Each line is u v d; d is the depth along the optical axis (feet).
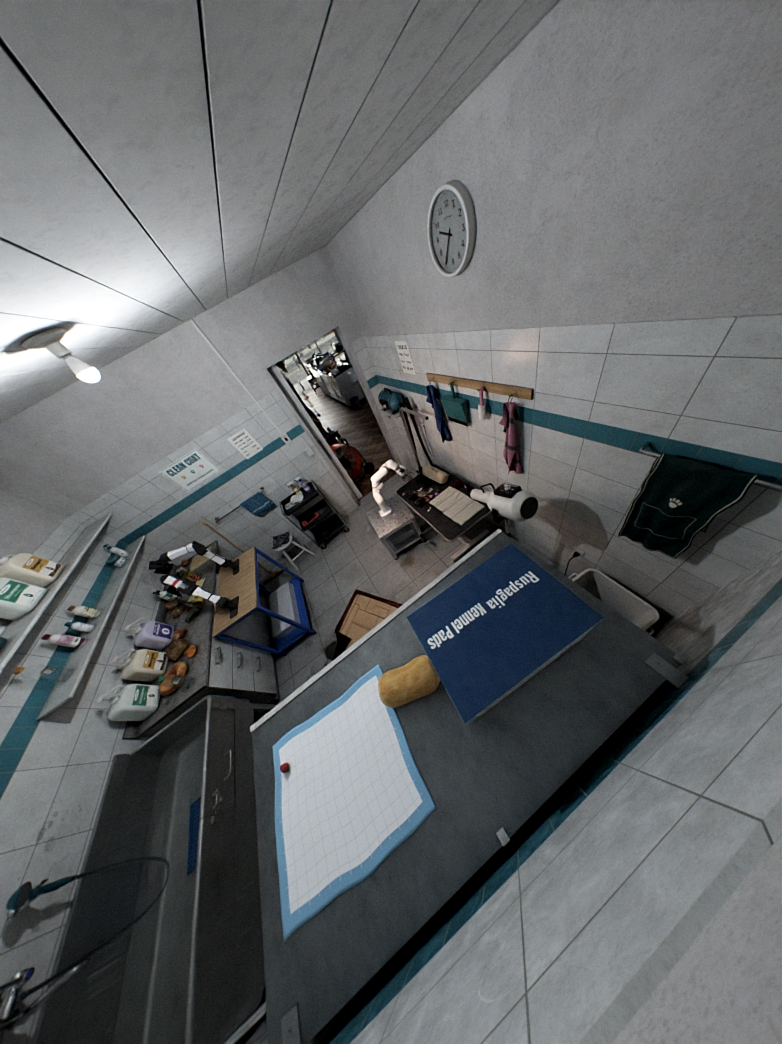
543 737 2.017
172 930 4.021
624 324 2.770
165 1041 3.370
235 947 3.375
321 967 1.710
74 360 2.760
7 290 1.659
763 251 1.894
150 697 5.593
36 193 1.150
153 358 6.320
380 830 2.008
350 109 1.814
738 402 2.434
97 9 0.733
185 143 1.330
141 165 1.311
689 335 2.431
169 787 5.296
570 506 5.172
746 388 2.341
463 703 1.916
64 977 2.908
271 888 2.034
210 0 0.848
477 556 3.264
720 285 2.137
